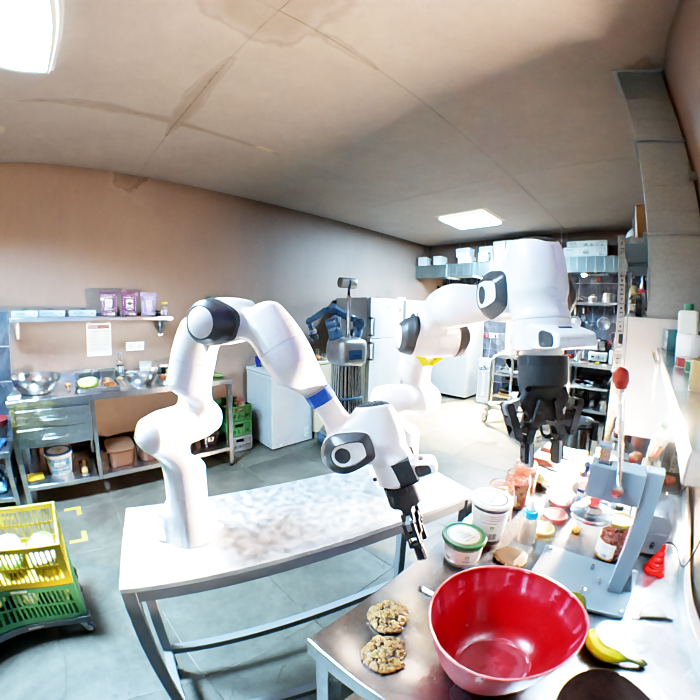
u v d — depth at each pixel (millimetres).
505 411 482
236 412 3447
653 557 624
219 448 3092
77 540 1795
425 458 690
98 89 1531
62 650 902
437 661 509
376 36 1328
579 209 3532
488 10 1052
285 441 3686
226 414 3370
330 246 4735
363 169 2959
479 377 5734
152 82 1586
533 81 1512
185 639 1245
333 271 4811
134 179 2947
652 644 387
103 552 1748
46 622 930
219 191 3542
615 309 4628
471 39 1276
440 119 2053
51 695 730
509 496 884
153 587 662
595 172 2508
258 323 697
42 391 2137
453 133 2222
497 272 536
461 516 1160
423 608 656
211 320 671
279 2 1098
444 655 411
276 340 687
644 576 605
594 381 4631
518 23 1089
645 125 1163
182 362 767
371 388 4503
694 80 631
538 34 1126
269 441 3612
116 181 2835
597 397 4861
